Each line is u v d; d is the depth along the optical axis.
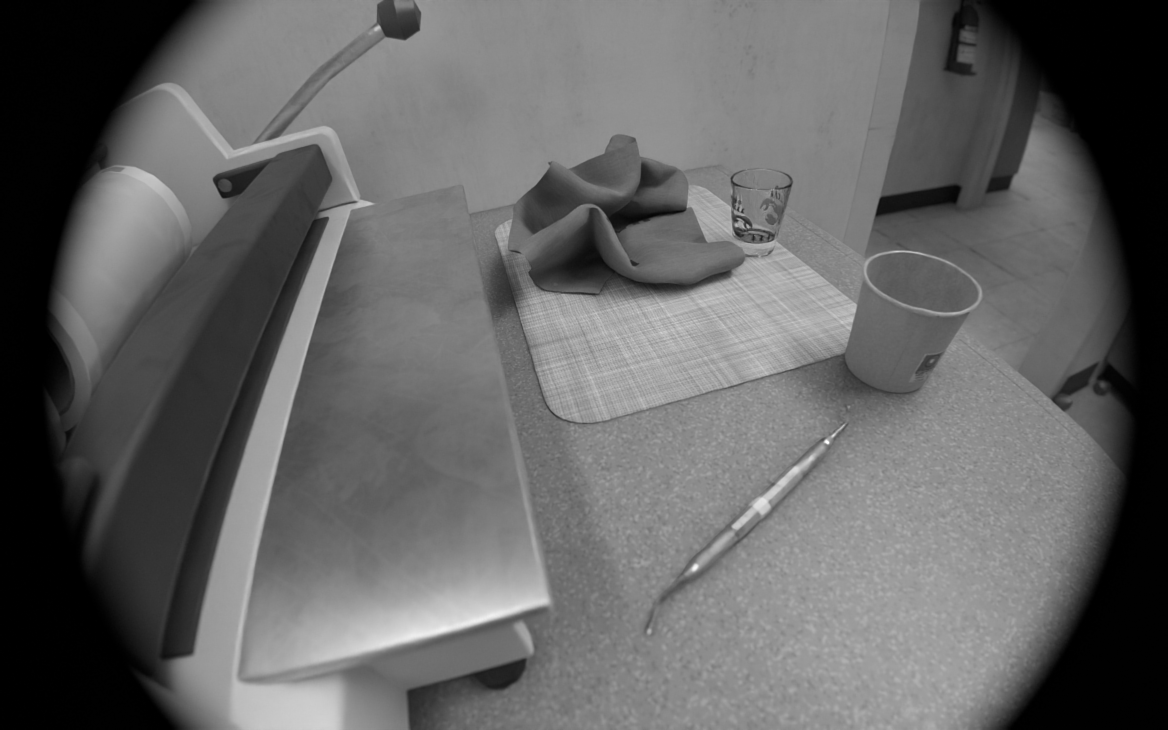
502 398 0.183
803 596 0.187
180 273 0.182
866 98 0.547
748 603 0.188
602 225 0.338
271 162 0.302
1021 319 1.653
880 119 0.570
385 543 0.140
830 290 0.341
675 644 0.179
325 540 0.143
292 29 0.362
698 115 0.513
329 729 0.113
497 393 0.185
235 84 0.373
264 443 0.177
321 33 0.371
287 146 0.326
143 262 0.230
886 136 0.589
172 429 0.124
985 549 0.189
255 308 0.190
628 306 0.350
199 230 0.341
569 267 0.391
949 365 0.274
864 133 0.579
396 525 0.145
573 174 0.354
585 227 0.354
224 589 0.131
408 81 0.418
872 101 0.552
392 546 0.140
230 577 0.134
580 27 0.427
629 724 0.160
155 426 0.117
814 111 0.543
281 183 0.258
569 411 0.276
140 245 0.229
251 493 0.159
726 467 0.238
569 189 0.357
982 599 0.174
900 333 0.235
